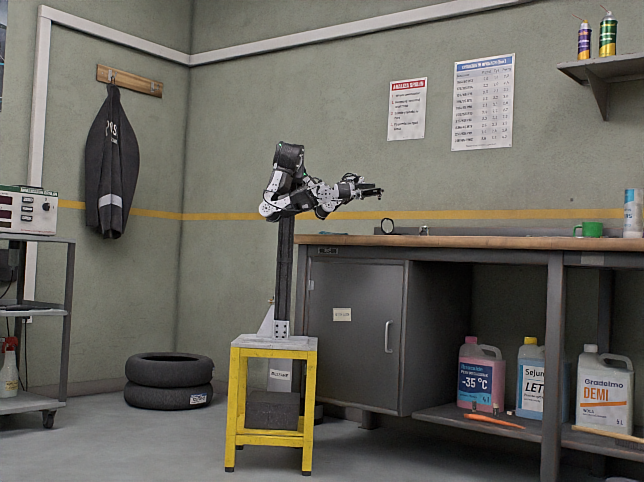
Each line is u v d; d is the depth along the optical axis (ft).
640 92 9.644
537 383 9.169
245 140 14.031
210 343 14.303
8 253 12.018
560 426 8.053
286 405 9.005
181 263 14.949
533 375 9.204
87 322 13.304
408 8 11.934
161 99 14.555
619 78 9.774
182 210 15.021
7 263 12.007
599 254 7.799
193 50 15.090
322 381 9.959
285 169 8.858
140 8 14.112
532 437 8.300
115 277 13.767
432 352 9.756
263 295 13.523
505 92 10.802
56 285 12.797
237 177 14.107
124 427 10.890
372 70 12.304
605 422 8.498
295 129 13.274
